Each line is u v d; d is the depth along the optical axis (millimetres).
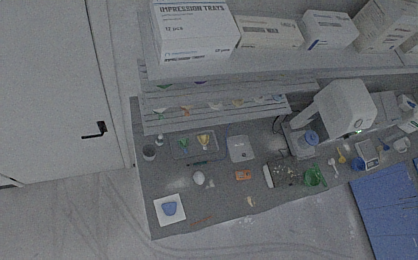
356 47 855
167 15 564
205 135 1544
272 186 1484
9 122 1021
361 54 856
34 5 559
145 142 1463
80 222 1974
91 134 1389
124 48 815
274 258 2225
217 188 1454
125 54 845
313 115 1511
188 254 2079
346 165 1739
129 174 2236
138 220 2098
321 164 1689
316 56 781
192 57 625
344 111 1182
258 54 718
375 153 1796
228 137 1602
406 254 2008
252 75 704
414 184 1883
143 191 1350
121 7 654
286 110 1243
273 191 1527
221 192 1450
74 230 1937
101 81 954
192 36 554
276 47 732
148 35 653
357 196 2539
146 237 2057
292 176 1480
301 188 1579
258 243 2251
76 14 630
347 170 1724
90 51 782
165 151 1470
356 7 884
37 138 1246
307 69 750
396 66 904
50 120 1115
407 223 1988
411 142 2026
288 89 983
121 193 2153
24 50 683
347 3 852
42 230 1871
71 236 1913
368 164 1757
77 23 660
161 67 621
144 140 1466
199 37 559
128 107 1208
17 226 1829
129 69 931
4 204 1865
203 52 618
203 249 2124
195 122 1098
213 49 618
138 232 2058
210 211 1391
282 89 975
